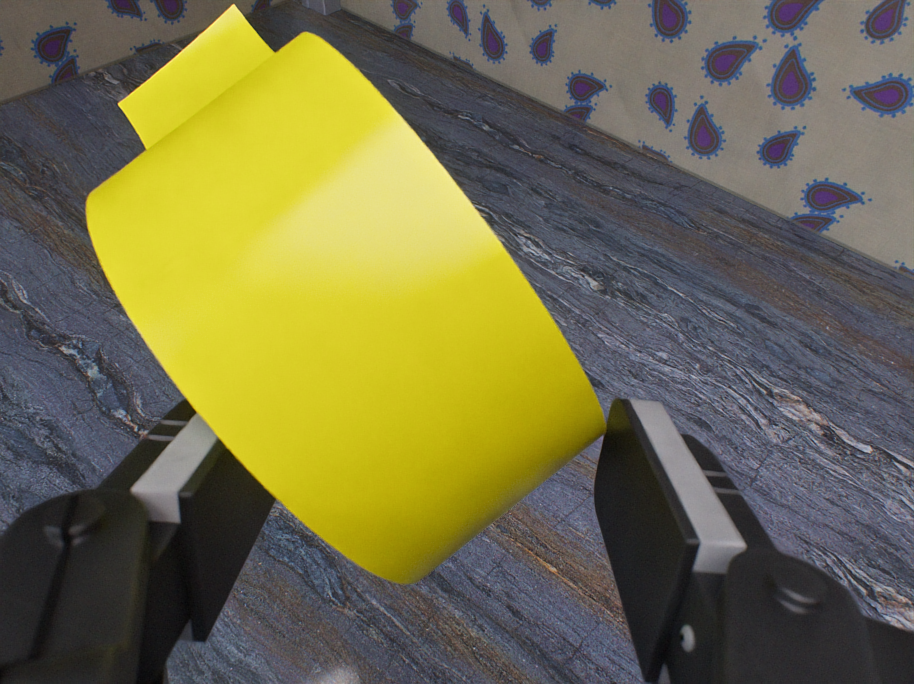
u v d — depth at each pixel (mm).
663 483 76
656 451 83
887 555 470
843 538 476
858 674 51
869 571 461
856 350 601
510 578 442
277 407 70
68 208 664
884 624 63
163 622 65
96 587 52
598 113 808
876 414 553
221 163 76
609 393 550
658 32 697
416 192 71
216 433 70
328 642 408
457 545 95
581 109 822
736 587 59
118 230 76
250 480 86
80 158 720
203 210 73
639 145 796
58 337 554
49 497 459
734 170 732
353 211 71
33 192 677
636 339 593
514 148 786
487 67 884
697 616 65
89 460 480
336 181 71
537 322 75
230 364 70
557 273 645
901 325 626
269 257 71
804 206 702
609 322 605
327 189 71
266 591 426
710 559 67
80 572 53
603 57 758
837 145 643
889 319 631
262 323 70
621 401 96
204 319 70
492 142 791
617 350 583
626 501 89
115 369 535
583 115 825
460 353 73
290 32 949
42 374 528
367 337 71
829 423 544
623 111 783
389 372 72
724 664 51
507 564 448
